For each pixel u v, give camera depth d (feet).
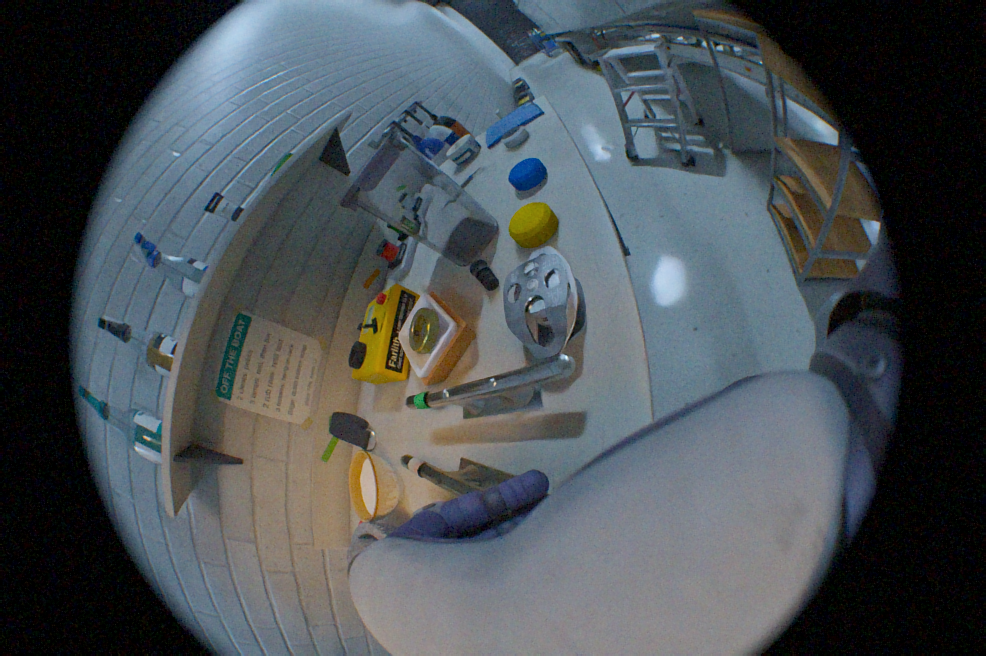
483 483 0.793
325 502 1.324
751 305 2.020
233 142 0.902
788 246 1.449
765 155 1.569
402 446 1.203
